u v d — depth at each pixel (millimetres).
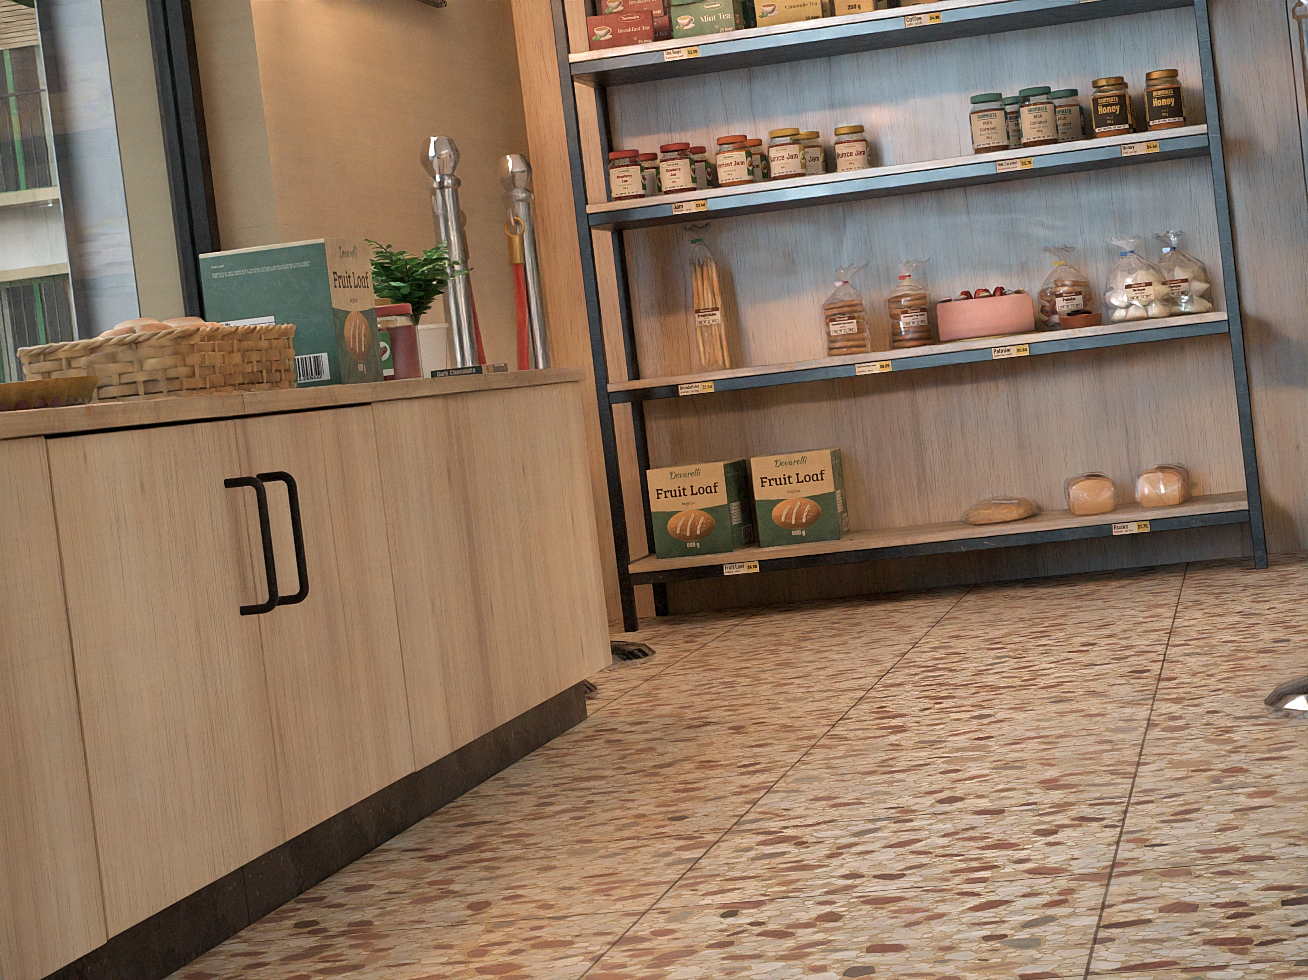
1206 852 2888
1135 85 6306
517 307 5472
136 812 2708
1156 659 4593
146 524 2808
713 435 6527
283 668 3146
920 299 6273
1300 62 6269
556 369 4467
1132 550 6397
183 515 2905
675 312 6527
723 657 5444
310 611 3253
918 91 6395
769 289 6483
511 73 6523
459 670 3812
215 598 2968
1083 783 3419
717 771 3890
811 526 6258
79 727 2602
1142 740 3717
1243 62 6291
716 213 6289
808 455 6251
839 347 6194
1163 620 5181
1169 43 6287
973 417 6414
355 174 5283
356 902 3182
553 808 3724
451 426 3900
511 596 4109
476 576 3941
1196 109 6284
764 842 3262
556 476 4445
